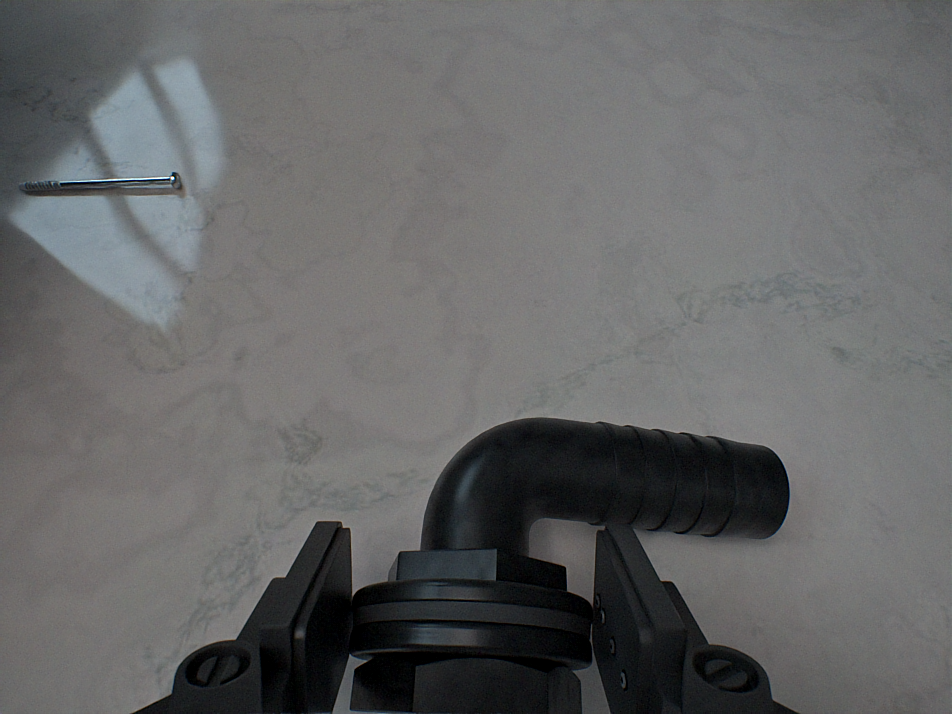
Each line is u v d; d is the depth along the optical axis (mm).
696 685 90
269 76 288
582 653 123
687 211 246
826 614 167
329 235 236
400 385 202
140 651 159
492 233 238
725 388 204
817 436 195
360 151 261
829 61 302
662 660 100
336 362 206
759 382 205
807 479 187
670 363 208
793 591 170
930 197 253
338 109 276
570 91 286
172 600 166
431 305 219
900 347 214
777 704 94
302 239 235
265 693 95
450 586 118
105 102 275
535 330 214
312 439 191
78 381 200
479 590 117
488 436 154
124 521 177
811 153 266
